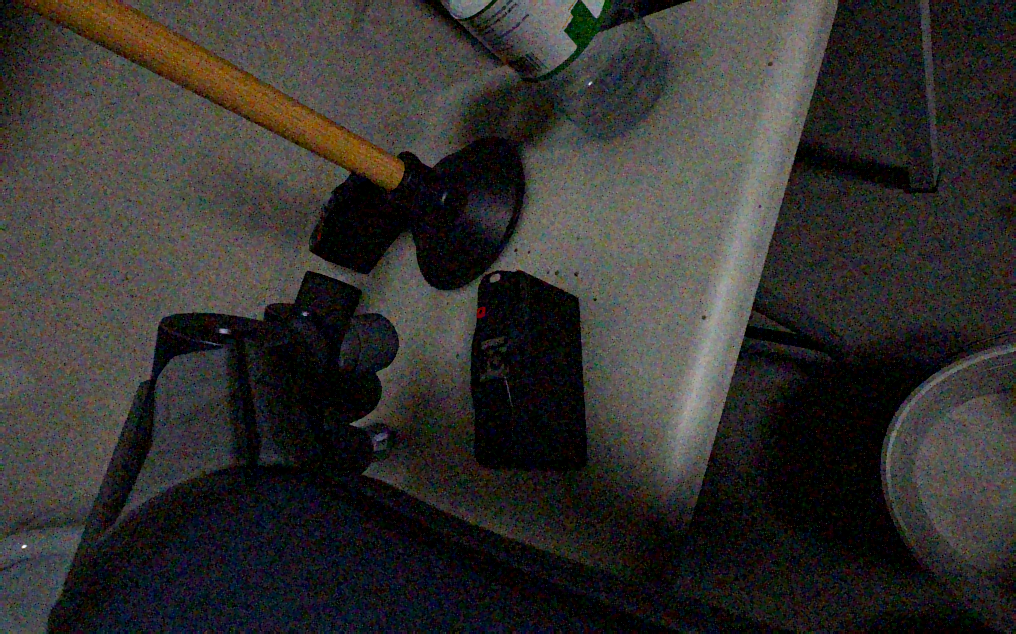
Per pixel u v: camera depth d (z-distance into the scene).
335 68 0.658
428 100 0.467
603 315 0.258
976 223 0.720
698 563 0.878
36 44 0.466
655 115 0.266
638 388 0.233
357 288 0.472
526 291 0.236
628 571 0.216
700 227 0.230
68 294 0.514
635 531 0.217
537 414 0.221
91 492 0.558
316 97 0.648
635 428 0.229
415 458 0.344
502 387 0.212
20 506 0.518
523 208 0.327
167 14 0.528
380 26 0.689
